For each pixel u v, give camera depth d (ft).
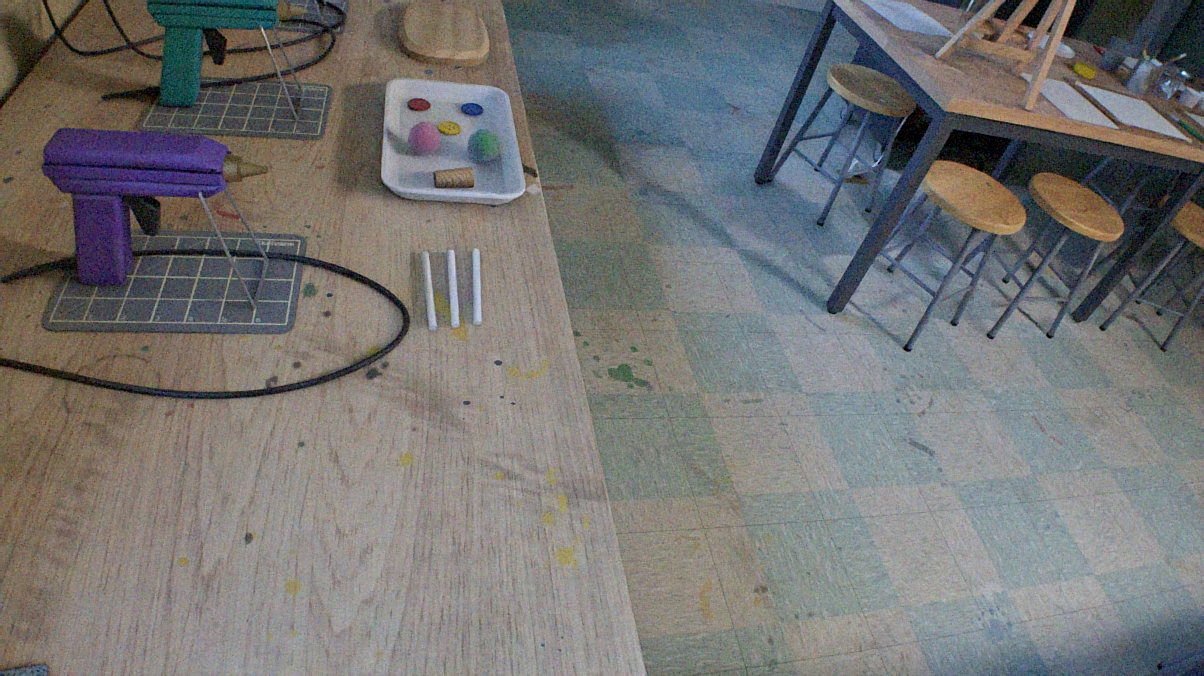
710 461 5.504
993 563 5.365
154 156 1.596
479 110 2.872
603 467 5.257
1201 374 7.930
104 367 1.696
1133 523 5.969
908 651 4.704
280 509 1.549
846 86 7.455
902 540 5.350
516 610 1.505
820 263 7.711
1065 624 5.089
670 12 12.145
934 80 5.551
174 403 1.672
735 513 5.216
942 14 7.100
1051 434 6.565
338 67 2.937
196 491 1.532
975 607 5.052
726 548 4.994
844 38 13.217
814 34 7.341
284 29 3.076
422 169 2.527
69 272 1.870
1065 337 7.772
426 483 1.672
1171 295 9.128
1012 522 5.696
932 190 6.231
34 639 1.239
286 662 1.332
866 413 6.234
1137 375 7.586
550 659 1.448
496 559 1.576
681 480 5.322
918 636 4.799
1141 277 9.265
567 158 8.130
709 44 11.468
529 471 1.754
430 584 1.505
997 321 7.338
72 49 2.610
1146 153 6.215
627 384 5.885
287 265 2.064
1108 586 5.420
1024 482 6.046
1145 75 6.827
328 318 1.964
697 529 5.054
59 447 1.523
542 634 1.481
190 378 1.732
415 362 1.919
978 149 9.764
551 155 8.104
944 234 8.759
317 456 1.660
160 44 2.812
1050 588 5.299
